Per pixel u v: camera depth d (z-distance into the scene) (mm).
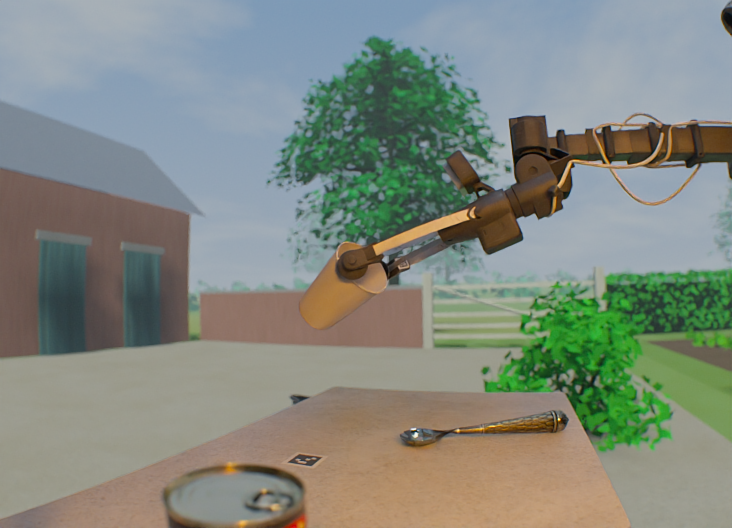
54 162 6366
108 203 7368
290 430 641
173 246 9165
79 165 7071
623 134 515
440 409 761
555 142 556
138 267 8078
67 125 8310
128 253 7822
